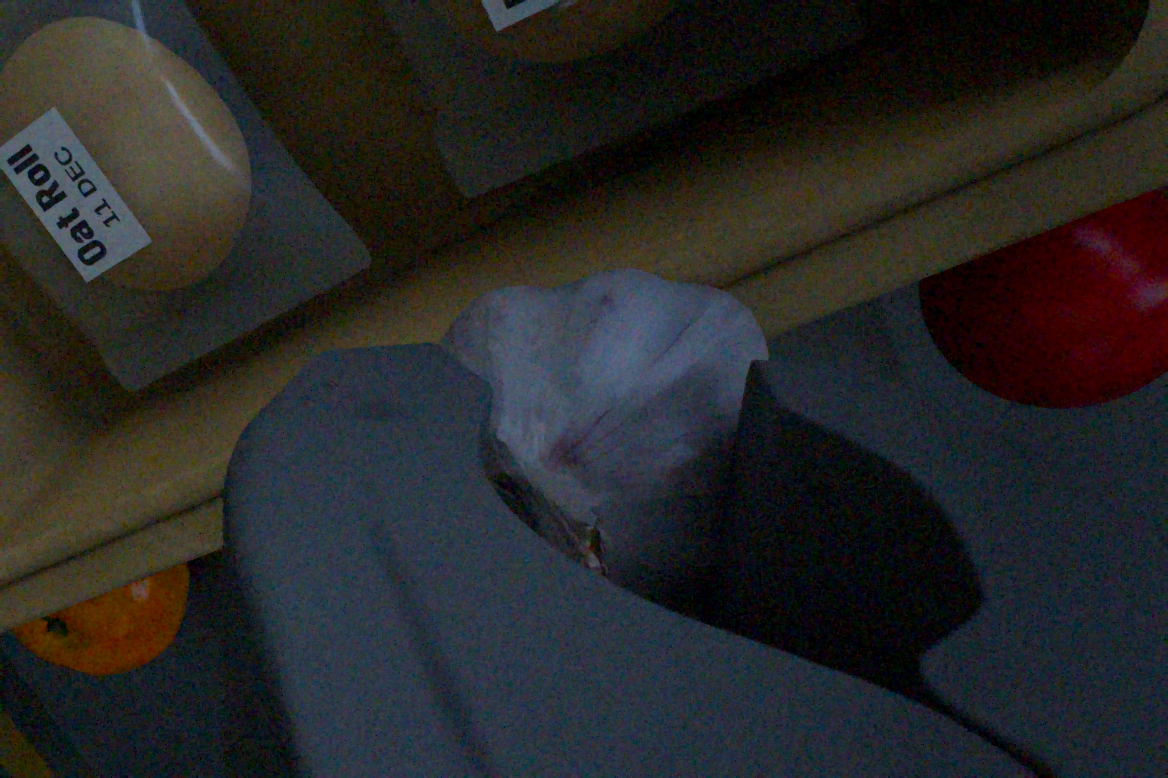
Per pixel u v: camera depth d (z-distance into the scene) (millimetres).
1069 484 122
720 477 175
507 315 190
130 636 430
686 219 255
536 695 95
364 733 91
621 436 177
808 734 90
